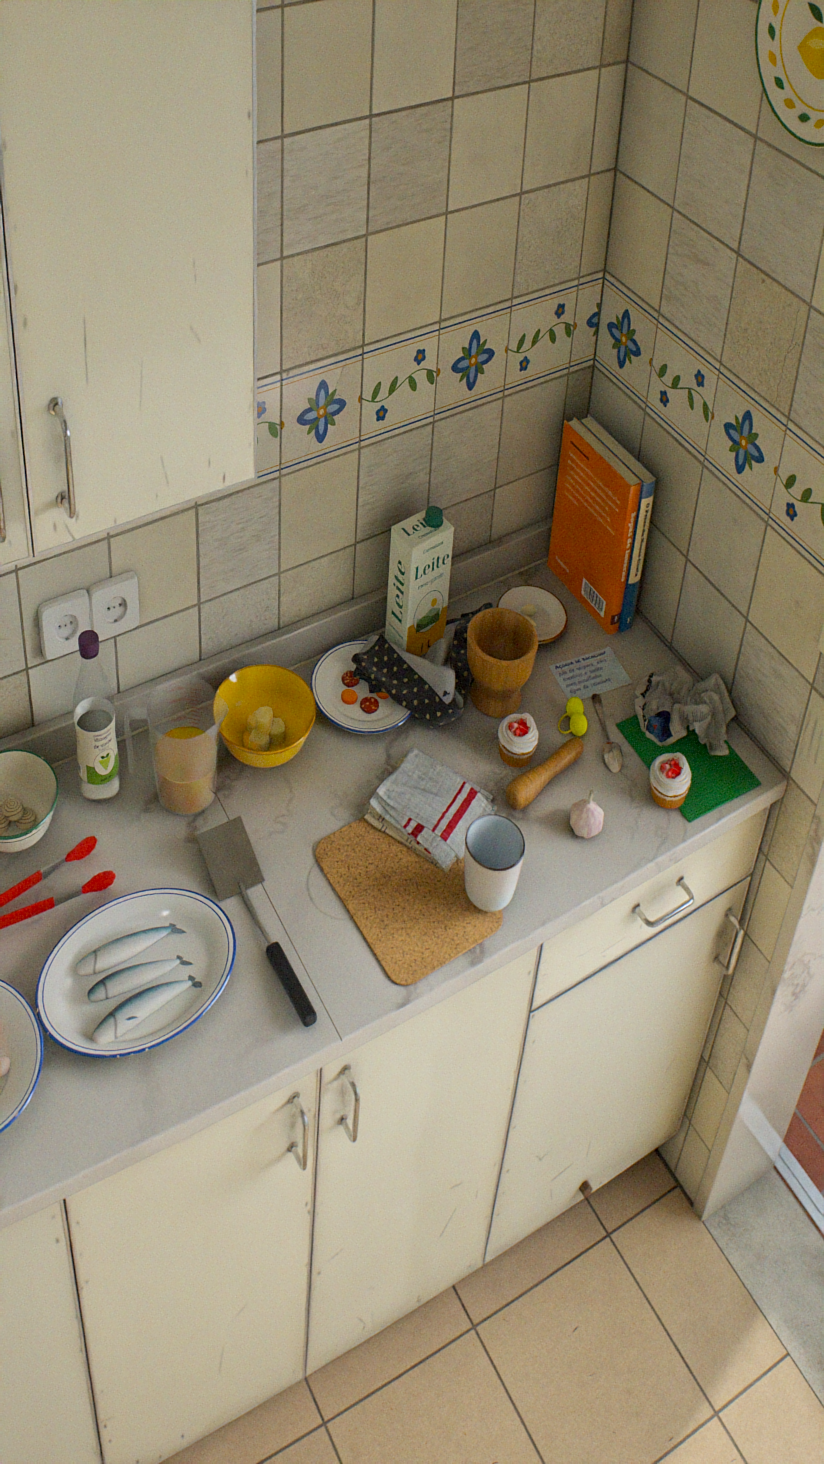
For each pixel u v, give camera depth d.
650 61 1.917
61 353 1.339
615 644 2.154
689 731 1.992
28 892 1.810
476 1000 1.771
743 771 1.923
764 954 2.037
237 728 2.022
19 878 1.829
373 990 1.675
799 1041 2.163
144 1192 1.602
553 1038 1.932
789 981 2.021
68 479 1.358
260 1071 1.591
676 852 1.827
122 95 1.251
